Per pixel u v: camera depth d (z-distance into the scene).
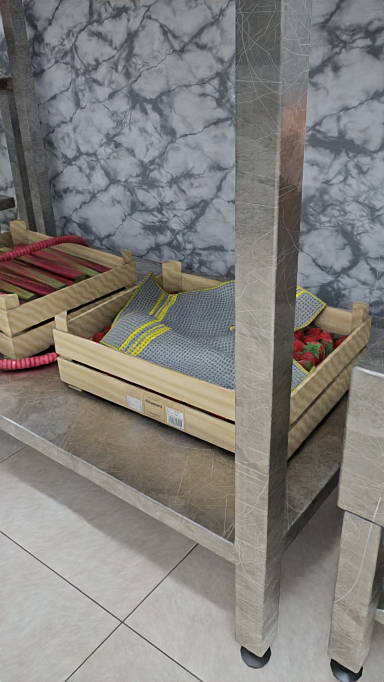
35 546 0.904
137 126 1.365
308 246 1.207
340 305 1.215
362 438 0.532
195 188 1.331
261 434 0.541
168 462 0.765
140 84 1.311
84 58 1.383
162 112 1.304
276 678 0.707
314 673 0.711
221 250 1.355
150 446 0.796
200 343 0.868
